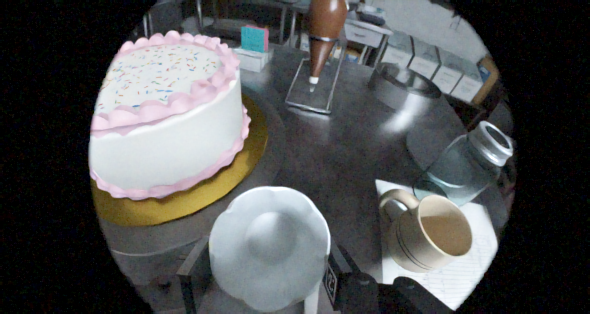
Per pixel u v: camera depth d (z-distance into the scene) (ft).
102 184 0.481
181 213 0.517
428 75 6.566
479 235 1.069
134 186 0.489
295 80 1.966
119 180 0.460
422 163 1.380
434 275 0.872
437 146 1.569
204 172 0.578
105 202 0.478
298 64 2.273
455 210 0.788
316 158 1.283
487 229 1.108
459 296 0.797
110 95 0.436
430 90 2.074
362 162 1.332
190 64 0.599
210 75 0.566
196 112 0.456
